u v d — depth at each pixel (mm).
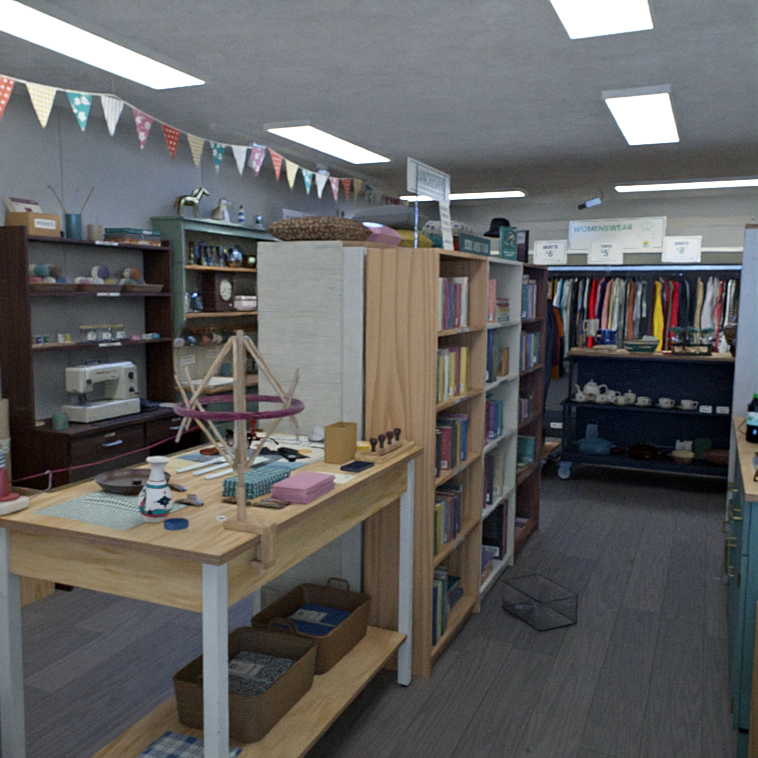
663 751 2464
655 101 3609
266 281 3004
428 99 3731
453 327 2984
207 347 5208
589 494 5557
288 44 2927
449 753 2432
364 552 2951
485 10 2558
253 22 2695
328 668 2512
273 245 2975
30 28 2699
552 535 4608
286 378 3012
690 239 6966
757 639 2292
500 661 3034
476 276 3322
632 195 7317
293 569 3089
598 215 7758
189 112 4067
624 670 2979
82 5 2566
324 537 2149
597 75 3307
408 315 2777
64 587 3702
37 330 3927
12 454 3754
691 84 3447
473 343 3358
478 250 3693
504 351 3813
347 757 2406
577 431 6292
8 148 3715
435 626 2982
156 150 4675
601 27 2614
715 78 3353
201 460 2489
